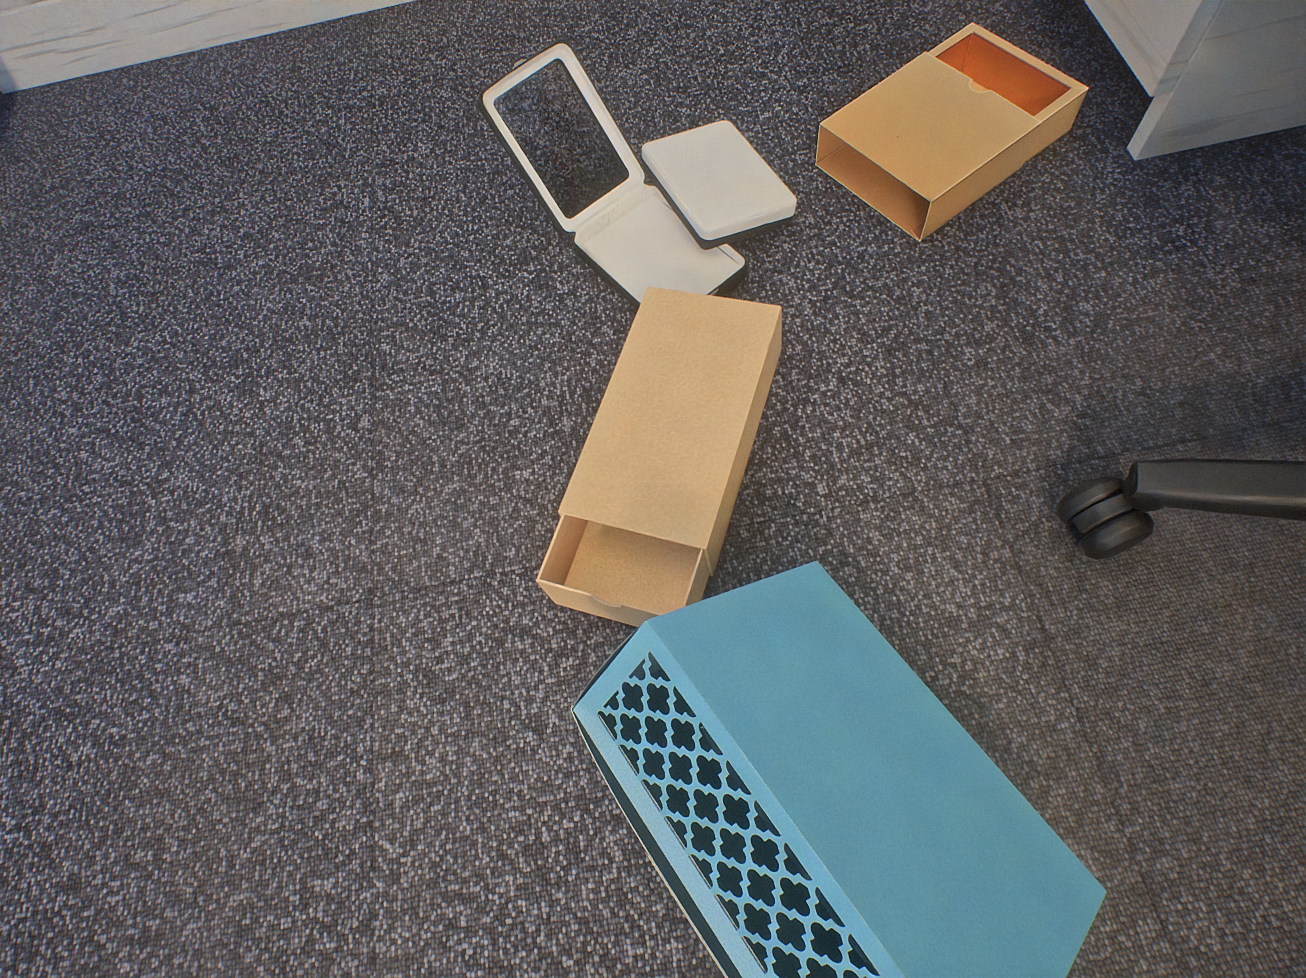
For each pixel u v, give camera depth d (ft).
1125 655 1.785
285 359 2.479
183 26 3.183
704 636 1.359
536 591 2.030
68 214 2.919
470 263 2.562
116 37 3.180
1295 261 2.182
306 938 1.736
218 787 1.908
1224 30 2.034
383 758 1.890
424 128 2.883
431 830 1.804
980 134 2.314
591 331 2.378
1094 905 1.353
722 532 1.960
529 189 2.677
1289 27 2.058
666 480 1.894
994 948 1.169
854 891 1.117
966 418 2.096
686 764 1.545
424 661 1.984
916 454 2.068
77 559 2.247
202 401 2.446
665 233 2.495
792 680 1.390
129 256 2.778
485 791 1.827
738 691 1.300
